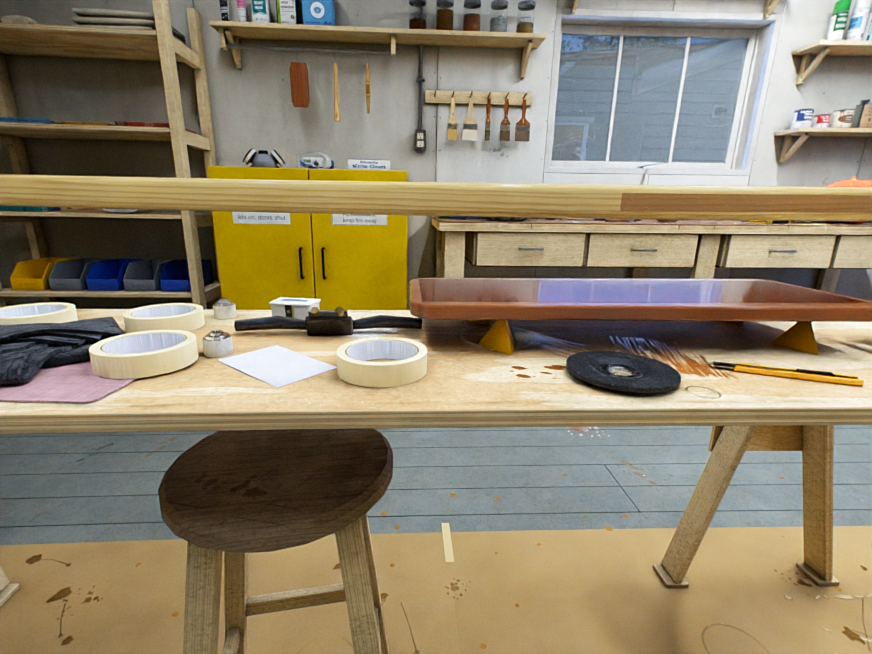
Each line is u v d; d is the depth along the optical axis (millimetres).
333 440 705
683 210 851
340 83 2396
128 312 639
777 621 1123
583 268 2727
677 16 2394
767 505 1555
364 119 2447
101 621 1094
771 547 1363
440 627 1086
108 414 394
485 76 2422
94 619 1099
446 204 828
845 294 2855
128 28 1983
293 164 2490
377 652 625
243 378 473
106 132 2121
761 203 855
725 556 1324
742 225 2048
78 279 2272
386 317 636
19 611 1121
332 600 883
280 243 2142
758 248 2092
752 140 2579
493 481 1655
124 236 2547
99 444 1868
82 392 428
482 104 2449
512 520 1454
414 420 410
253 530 514
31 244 2471
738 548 1356
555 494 1588
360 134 2466
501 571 1252
